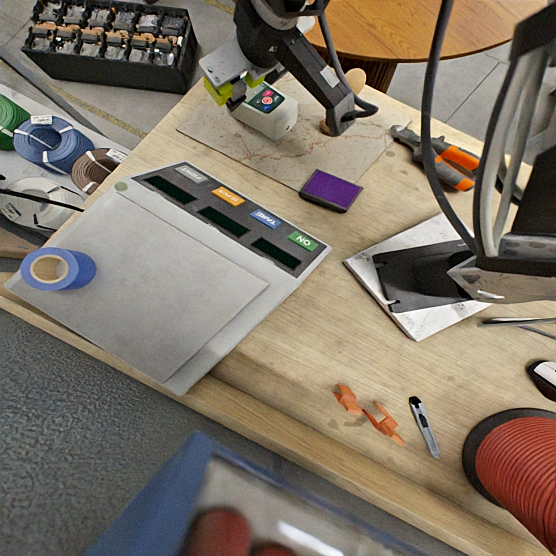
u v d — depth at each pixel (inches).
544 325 11.64
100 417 7.03
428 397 11.50
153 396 8.95
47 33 43.07
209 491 2.66
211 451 2.74
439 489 11.34
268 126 10.93
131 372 9.21
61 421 6.35
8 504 4.40
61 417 6.45
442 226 11.20
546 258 5.26
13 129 19.96
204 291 8.08
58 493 4.90
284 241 9.77
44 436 5.80
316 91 8.08
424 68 48.84
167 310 8.05
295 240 9.82
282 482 2.87
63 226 11.81
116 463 6.02
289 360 11.57
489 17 18.36
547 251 5.12
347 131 11.88
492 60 48.91
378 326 11.63
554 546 8.15
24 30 49.09
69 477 5.25
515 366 11.56
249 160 11.82
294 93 11.95
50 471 5.19
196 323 8.04
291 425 10.73
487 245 5.82
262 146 11.84
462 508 11.15
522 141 4.45
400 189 11.89
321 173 11.24
